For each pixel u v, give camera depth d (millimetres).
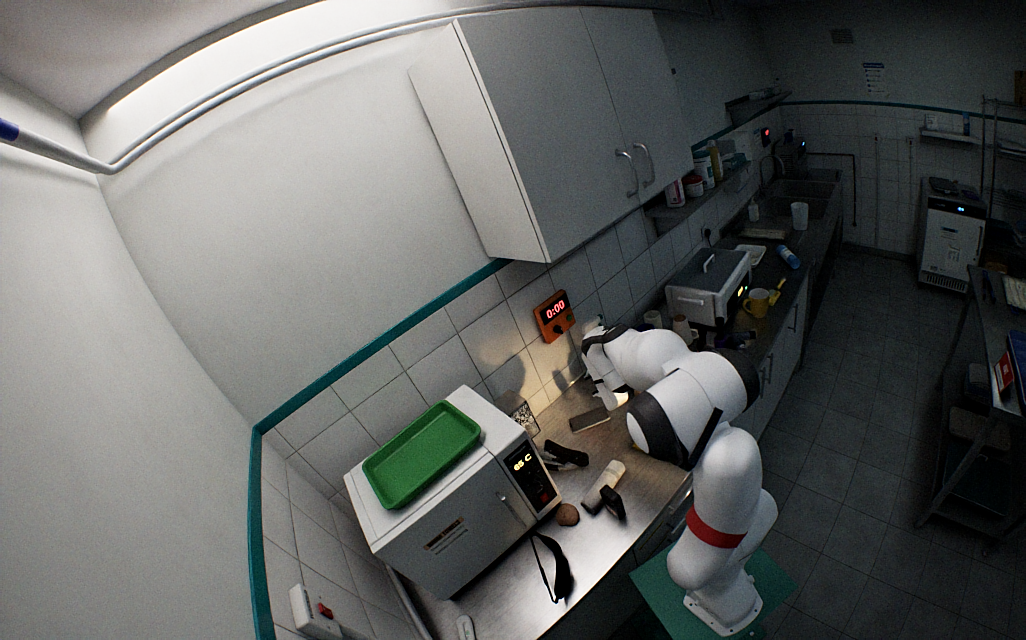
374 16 708
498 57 640
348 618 527
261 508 557
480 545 836
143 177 506
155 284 585
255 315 753
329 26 655
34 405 146
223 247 672
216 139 595
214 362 709
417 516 710
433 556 754
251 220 698
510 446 810
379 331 957
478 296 1107
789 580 610
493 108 668
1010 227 874
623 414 1210
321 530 746
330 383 896
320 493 928
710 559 479
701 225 1829
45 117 204
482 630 745
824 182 2132
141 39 317
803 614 912
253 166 667
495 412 912
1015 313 503
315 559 607
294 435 860
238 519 467
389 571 920
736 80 1874
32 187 188
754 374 445
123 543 194
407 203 917
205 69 517
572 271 1314
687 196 1462
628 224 1446
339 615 509
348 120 768
